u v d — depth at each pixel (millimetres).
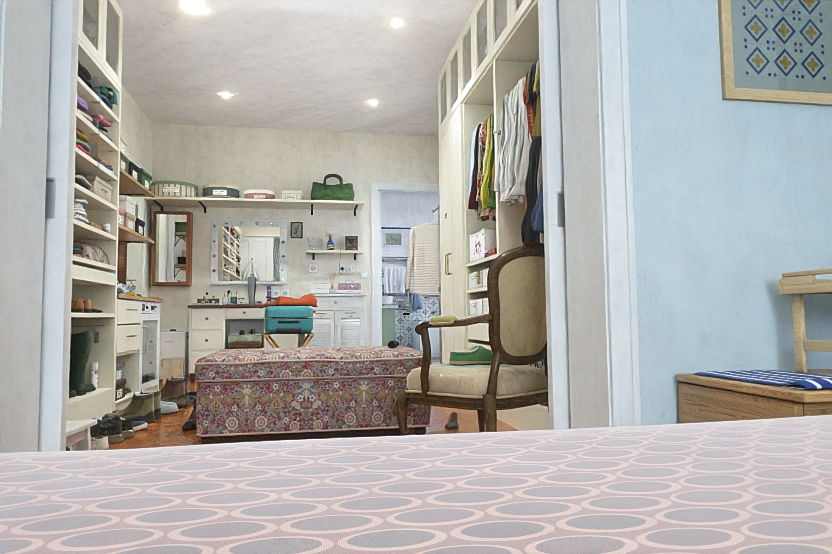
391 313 7713
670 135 1729
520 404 2222
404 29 4319
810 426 286
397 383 3036
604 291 1663
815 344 1592
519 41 3373
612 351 1635
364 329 6162
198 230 6335
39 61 1619
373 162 6716
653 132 1720
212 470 216
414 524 160
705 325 1707
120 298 4030
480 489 191
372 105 5865
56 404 1653
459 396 2205
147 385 4632
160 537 151
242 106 5853
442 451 243
